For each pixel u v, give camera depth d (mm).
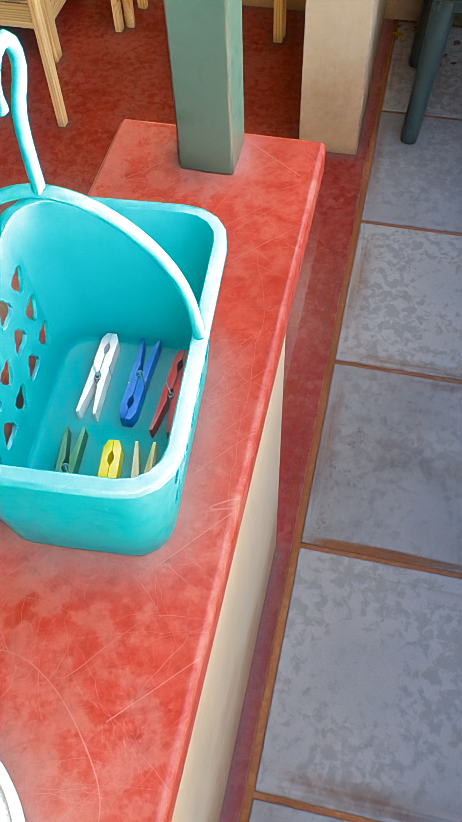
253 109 2266
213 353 608
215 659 824
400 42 2422
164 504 460
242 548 906
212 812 1116
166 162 729
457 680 1392
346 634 1442
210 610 499
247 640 1222
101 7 2572
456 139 2172
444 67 2348
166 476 406
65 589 509
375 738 1345
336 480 1612
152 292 567
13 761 454
